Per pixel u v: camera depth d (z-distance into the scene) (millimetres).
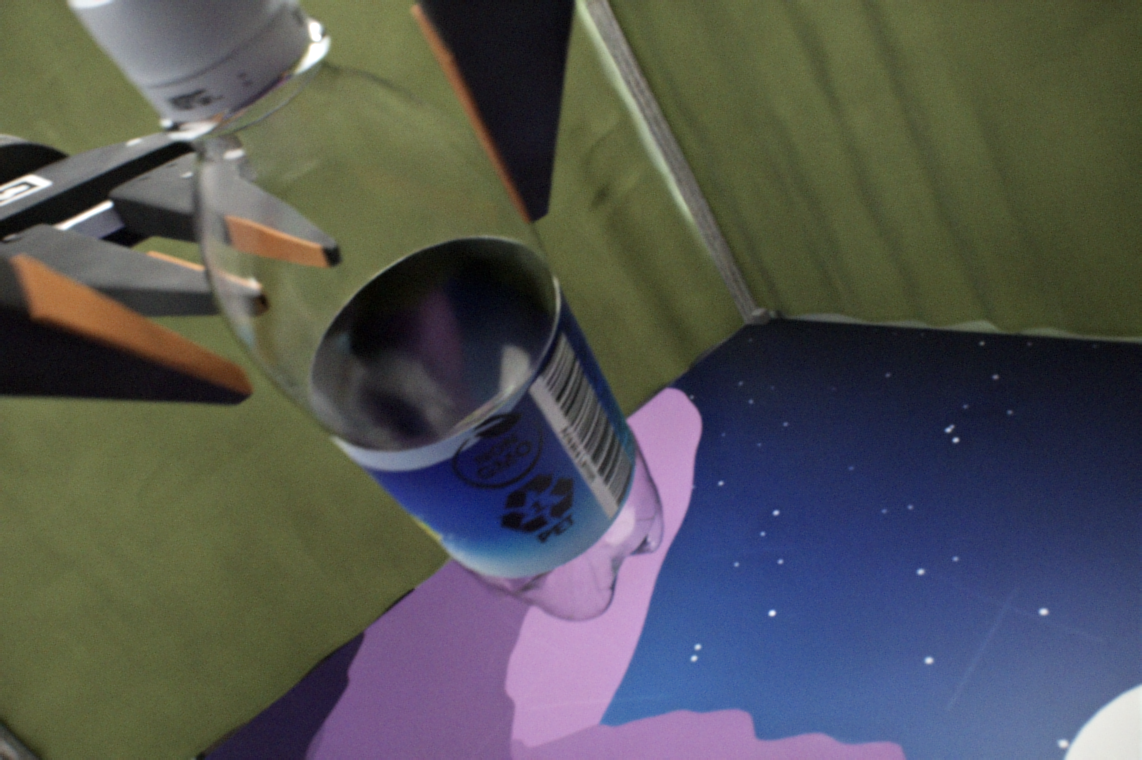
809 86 853
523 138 138
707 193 1117
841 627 611
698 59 970
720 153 1037
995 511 629
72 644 881
